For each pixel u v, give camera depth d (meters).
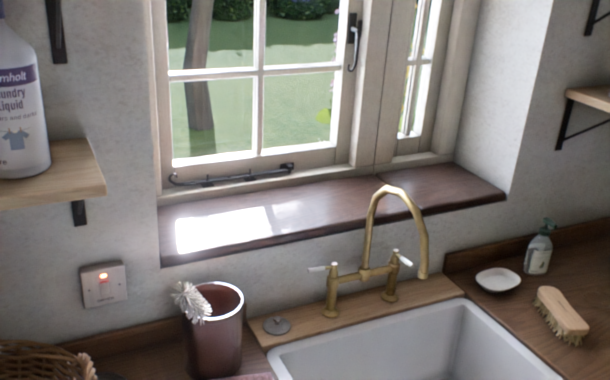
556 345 1.470
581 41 1.607
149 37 1.364
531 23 1.575
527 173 1.732
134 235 1.268
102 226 1.229
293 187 1.684
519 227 1.819
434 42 1.771
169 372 1.315
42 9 1.021
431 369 1.677
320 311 1.538
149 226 1.275
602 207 1.961
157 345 1.391
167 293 1.365
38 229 1.174
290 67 1.607
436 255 1.710
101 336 1.318
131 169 1.205
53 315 1.264
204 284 1.325
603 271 1.792
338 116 1.730
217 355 1.260
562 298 1.568
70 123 1.117
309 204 1.593
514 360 1.475
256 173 1.661
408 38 1.722
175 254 1.338
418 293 1.635
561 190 1.832
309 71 1.634
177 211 1.518
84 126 1.130
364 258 1.504
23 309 1.230
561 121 1.703
